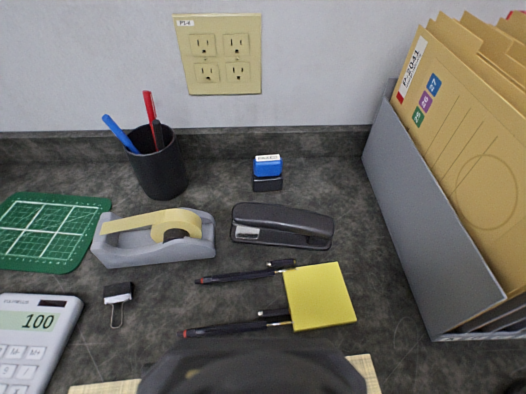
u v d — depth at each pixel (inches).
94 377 11.71
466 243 10.41
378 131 17.66
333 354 5.78
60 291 14.08
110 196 18.20
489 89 9.73
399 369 11.98
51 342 11.96
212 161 20.43
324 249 15.49
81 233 16.21
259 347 5.93
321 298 13.57
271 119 19.06
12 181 19.01
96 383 11.58
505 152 9.16
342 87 17.46
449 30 12.21
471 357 12.30
